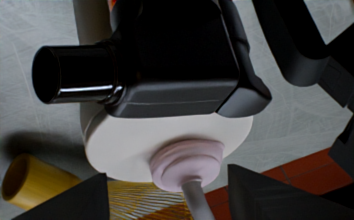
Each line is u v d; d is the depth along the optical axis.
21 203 0.574
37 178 0.571
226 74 0.329
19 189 0.567
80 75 0.304
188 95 0.326
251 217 0.185
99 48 0.313
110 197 0.597
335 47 0.310
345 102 0.319
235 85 0.333
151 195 0.670
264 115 0.616
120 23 0.338
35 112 0.556
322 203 0.174
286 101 0.609
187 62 0.322
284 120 0.627
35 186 0.570
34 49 0.509
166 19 0.330
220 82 0.328
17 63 0.515
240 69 0.338
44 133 0.576
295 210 0.171
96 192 0.195
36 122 0.565
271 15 0.318
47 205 0.184
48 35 0.502
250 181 0.193
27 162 0.574
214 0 0.341
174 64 0.319
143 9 0.328
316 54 0.308
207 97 0.332
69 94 0.304
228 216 2.725
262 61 0.566
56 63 0.300
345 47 0.311
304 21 0.312
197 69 0.323
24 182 0.567
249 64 0.343
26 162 0.588
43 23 0.493
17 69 0.520
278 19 0.314
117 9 0.340
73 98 0.307
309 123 0.638
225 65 0.330
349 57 0.309
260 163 0.668
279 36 0.317
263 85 0.344
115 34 0.322
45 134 0.577
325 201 0.175
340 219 0.164
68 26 0.500
